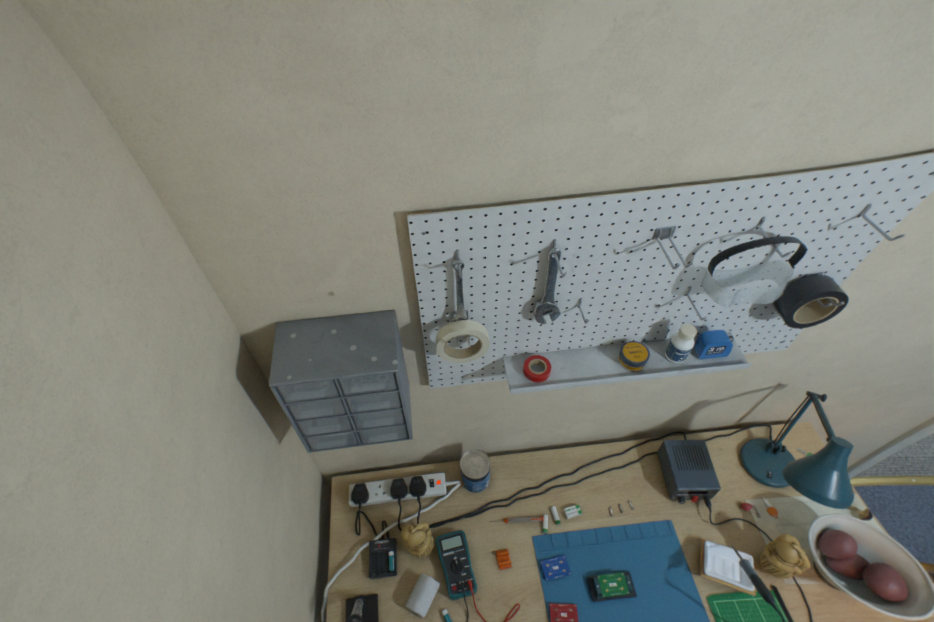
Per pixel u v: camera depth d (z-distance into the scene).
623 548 1.517
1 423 0.522
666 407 1.619
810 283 1.131
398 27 0.685
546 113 0.802
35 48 0.645
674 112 0.828
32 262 0.574
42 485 0.559
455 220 0.914
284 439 1.350
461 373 1.298
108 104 0.725
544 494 1.615
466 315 1.089
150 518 0.728
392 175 0.854
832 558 1.434
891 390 1.677
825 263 1.127
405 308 1.115
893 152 0.952
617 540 1.530
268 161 0.811
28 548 0.545
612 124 0.831
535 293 1.092
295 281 1.016
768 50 0.774
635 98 0.802
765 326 1.289
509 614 1.426
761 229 1.006
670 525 1.551
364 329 1.079
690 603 1.436
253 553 1.073
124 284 0.721
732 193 0.943
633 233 0.990
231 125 0.761
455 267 0.983
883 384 1.641
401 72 0.729
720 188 0.931
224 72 0.705
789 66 0.798
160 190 0.830
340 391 1.056
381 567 1.492
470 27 0.695
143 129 0.754
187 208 0.861
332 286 1.038
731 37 0.752
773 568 1.418
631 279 1.094
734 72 0.791
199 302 0.941
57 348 0.590
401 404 1.141
